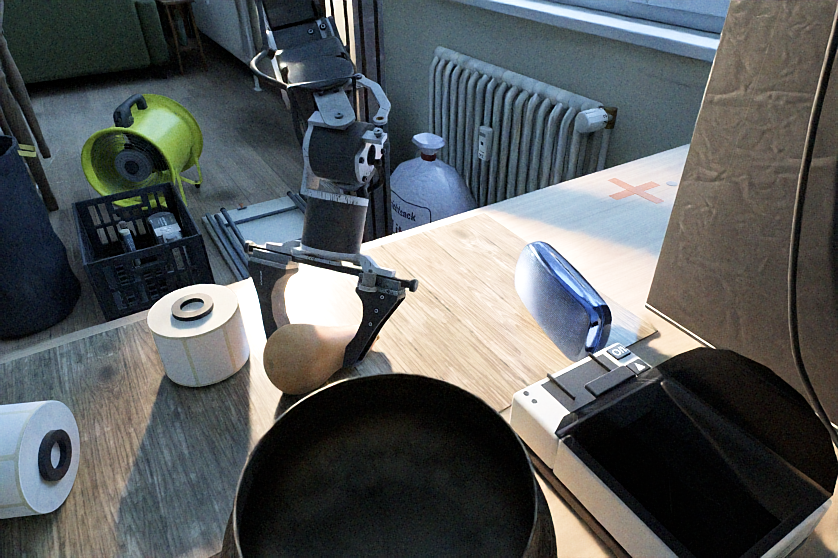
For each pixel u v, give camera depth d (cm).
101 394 53.2
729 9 45.9
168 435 49.1
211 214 241.4
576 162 142.6
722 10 118.5
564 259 59.6
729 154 49.6
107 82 412.7
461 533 41.4
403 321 61.8
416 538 41.1
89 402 52.3
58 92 392.8
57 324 180.5
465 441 45.3
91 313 185.0
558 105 143.6
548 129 146.4
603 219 81.0
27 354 58.3
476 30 179.3
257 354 57.6
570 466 41.2
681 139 127.9
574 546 40.7
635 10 138.7
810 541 40.9
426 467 45.5
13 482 38.3
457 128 198.1
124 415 51.0
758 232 49.5
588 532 41.6
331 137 48.7
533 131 162.9
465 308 63.6
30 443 39.9
